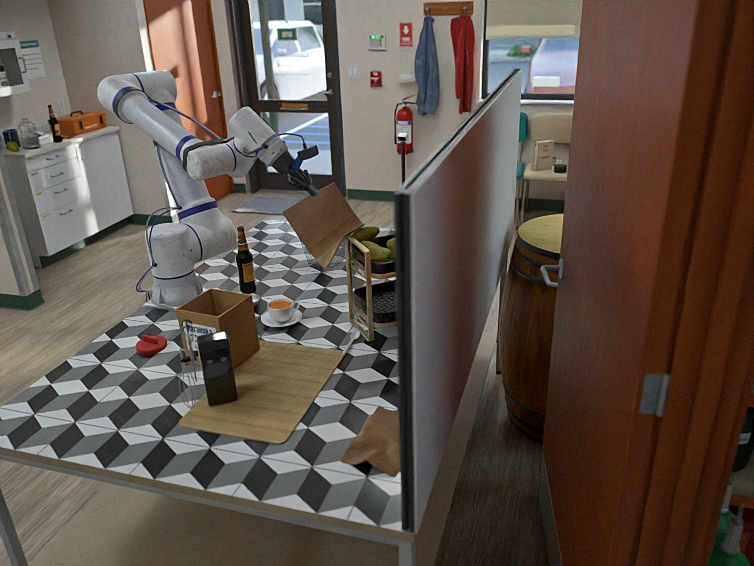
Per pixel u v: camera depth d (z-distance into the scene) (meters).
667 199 1.039
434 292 1.326
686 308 1.109
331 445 1.676
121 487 2.309
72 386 1.977
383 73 5.683
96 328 3.943
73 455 1.673
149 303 2.475
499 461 2.706
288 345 2.158
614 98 1.398
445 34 5.399
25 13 4.948
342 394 1.889
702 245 1.059
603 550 1.420
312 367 2.025
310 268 2.774
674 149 1.006
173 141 2.146
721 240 1.047
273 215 5.877
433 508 2.164
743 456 1.928
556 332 2.138
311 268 2.774
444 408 1.585
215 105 6.148
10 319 4.097
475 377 2.890
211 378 1.806
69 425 1.794
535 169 5.176
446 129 5.721
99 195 5.288
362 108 5.868
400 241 1.120
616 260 1.356
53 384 1.992
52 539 2.391
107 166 5.348
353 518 1.439
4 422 1.817
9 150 4.644
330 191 2.145
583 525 1.640
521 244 2.587
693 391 1.167
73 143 4.928
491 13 5.287
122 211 5.580
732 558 1.389
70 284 4.580
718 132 0.985
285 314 2.273
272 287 2.605
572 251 1.871
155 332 2.284
